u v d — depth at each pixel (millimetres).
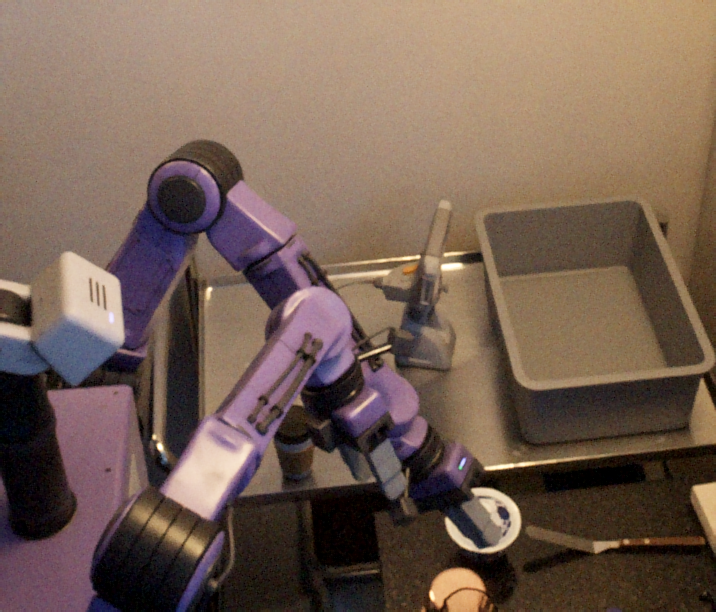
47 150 2138
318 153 2211
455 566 1804
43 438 1269
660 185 2347
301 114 2162
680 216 2395
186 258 1540
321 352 1344
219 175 1484
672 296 2094
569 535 1842
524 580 1785
